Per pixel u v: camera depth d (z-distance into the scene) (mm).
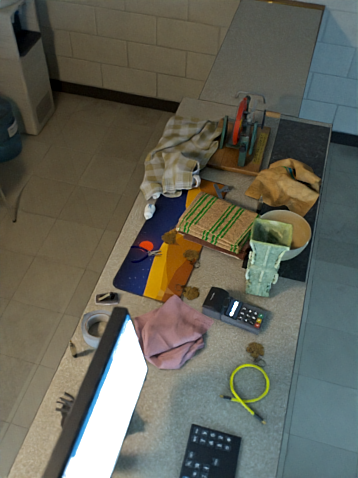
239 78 2509
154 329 1625
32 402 2472
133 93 3809
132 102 3864
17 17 3253
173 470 1397
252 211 1978
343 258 3030
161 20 3309
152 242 1873
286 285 1771
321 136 2252
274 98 2415
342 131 3572
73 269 2952
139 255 1836
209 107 2366
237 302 1686
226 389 1539
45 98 3606
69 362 1585
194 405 1508
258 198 2009
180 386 1543
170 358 1574
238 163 2087
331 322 2765
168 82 3651
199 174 2097
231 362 1593
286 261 1833
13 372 2564
